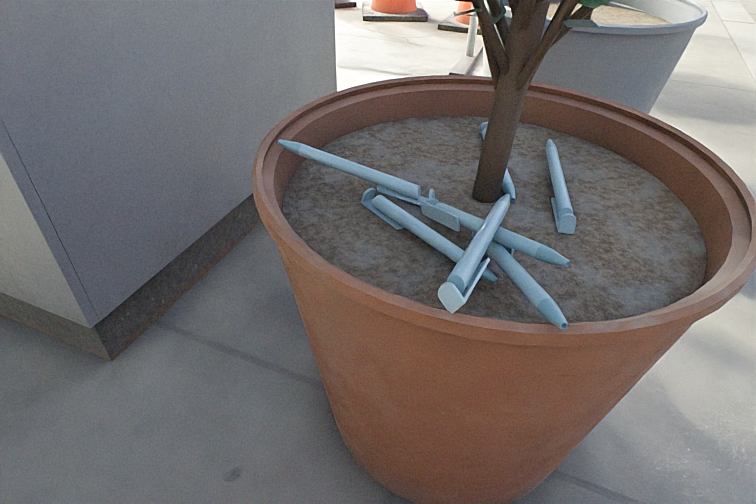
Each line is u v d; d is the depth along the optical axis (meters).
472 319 0.260
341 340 0.352
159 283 0.701
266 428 0.582
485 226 0.319
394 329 0.298
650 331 0.265
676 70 1.653
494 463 0.406
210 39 0.655
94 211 0.555
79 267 0.556
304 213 0.408
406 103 0.555
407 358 0.314
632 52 0.787
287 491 0.525
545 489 0.532
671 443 0.577
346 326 0.329
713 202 0.394
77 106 0.503
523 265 0.360
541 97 0.542
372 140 0.517
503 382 0.304
